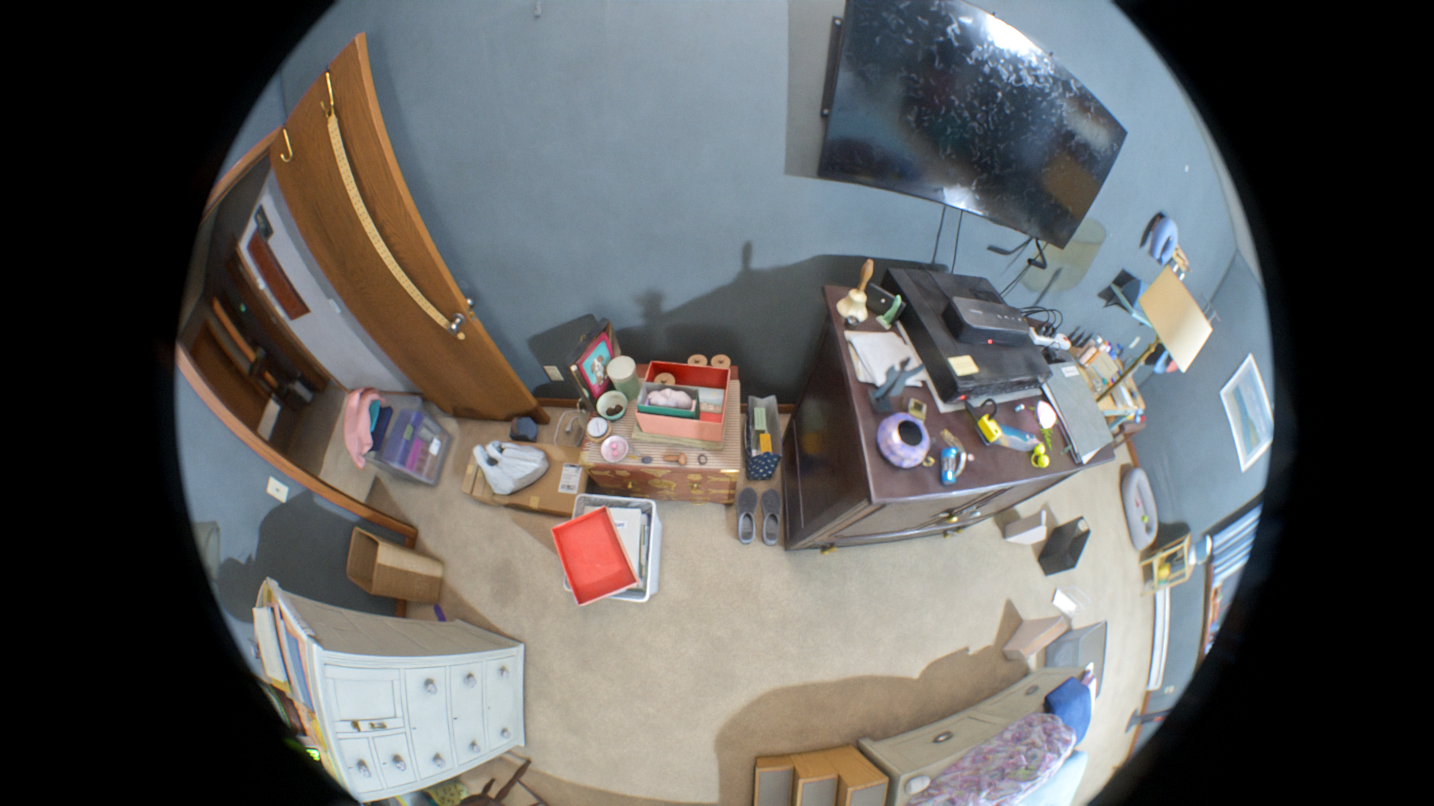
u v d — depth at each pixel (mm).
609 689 1003
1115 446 1487
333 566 615
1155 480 1127
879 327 781
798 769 691
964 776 340
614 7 367
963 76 377
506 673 846
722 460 1142
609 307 1183
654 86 561
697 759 822
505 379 1360
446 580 1171
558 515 1451
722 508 1512
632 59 494
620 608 1228
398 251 712
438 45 291
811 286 1093
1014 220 677
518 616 1144
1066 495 1436
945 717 829
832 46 453
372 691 241
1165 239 382
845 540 1163
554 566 1308
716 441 1134
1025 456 575
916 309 715
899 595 1249
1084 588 1034
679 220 894
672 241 955
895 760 583
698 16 410
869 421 630
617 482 1274
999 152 514
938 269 976
